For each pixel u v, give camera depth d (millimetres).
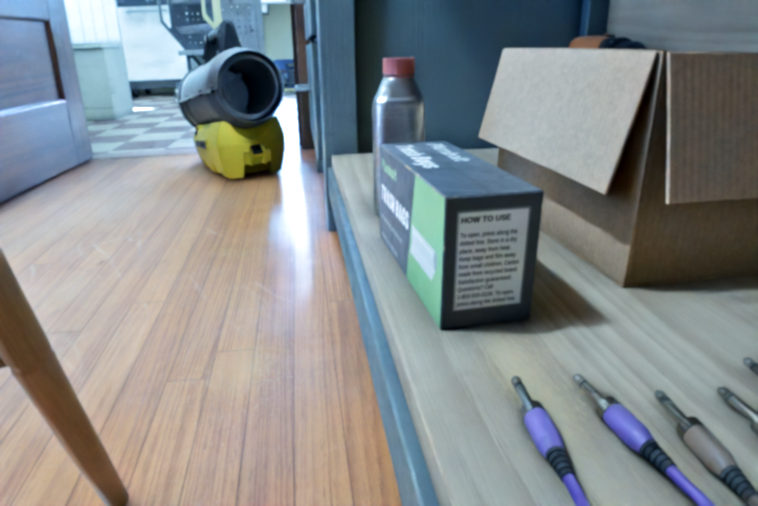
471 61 1030
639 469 257
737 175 396
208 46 1651
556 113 504
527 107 563
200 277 890
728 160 393
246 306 787
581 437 280
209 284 863
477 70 1038
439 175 410
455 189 369
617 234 453
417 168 434
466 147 1096
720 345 361
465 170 425
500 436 283
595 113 442
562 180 539
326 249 1003
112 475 414
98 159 1913
